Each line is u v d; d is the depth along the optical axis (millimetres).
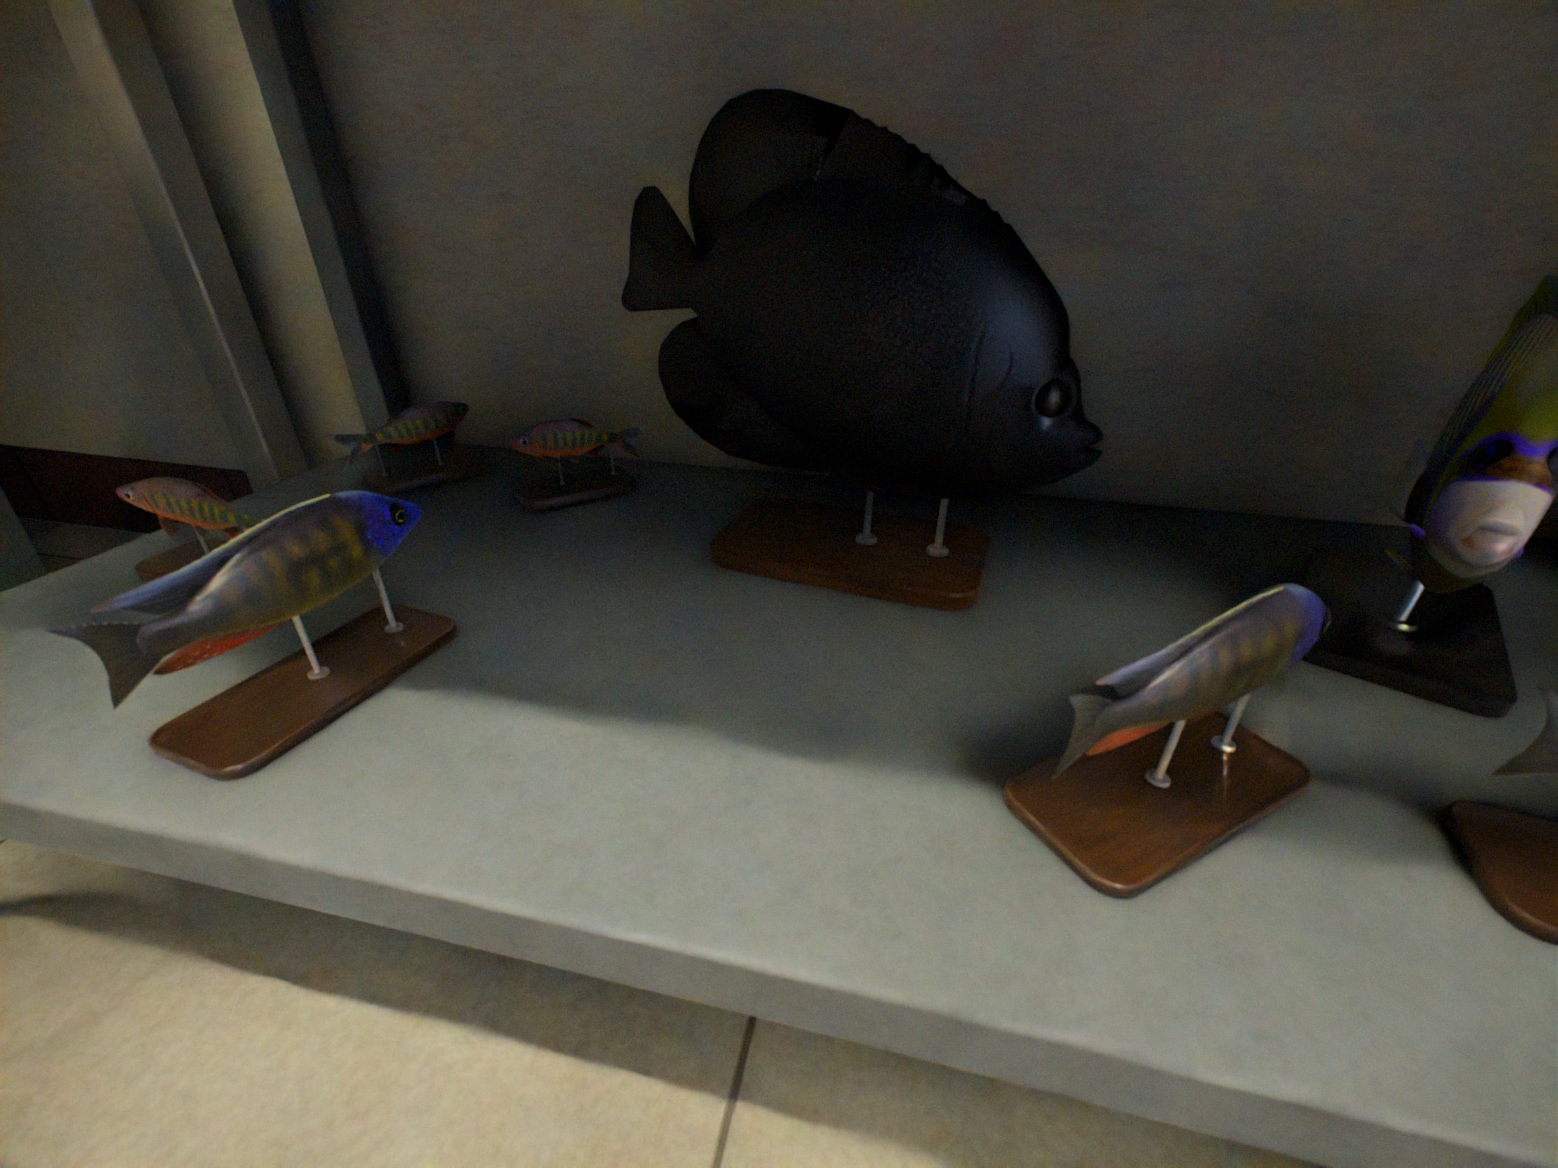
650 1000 354
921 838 251
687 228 527
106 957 374
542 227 551
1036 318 338
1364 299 455
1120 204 459
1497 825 254
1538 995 205
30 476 832
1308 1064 187
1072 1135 306
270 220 602
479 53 501
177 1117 310
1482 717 316
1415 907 230
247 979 364
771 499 507
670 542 468
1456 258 435
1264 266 458
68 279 680
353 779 274
